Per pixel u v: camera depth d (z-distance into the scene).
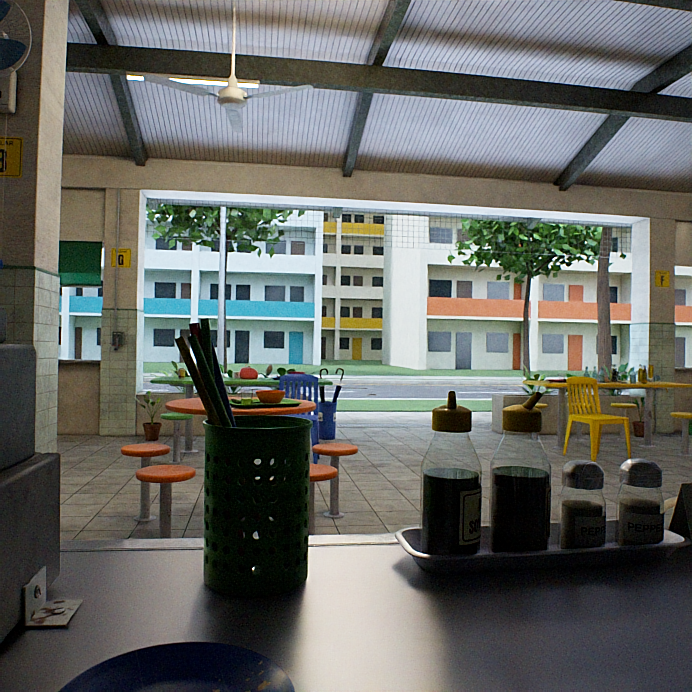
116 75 5.639
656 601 0.446
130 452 3.552
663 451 6.501
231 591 0.445
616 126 6.562
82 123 6.545
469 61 5.835
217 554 0.451
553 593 0.461
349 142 6.892
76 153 7.047
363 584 0.476
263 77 5.396
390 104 6.430
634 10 4.839
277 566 0.449
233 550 0.445
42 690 0.315
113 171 6.982
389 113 6.573
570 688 0.328
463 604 0.440
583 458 6.031
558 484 4.832
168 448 3.686
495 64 5.882
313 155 7.254
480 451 6.386
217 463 0.467
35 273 3.228
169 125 6.639
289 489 0.455
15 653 0.353
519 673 0.344
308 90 6.201
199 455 5.868
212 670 0.325
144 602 0.433
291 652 0.366
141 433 7.023
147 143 6.925
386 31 4.939
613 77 6.075
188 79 5.353
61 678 0.328
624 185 8.039
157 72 5.274
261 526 0.444
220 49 5.626
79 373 7.001
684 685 0.329
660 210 8.010
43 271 3.340
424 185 7.529
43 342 3.373
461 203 7.598
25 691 0.314
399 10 4.618
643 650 0.371
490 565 0.498
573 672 0.345
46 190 3.381
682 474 5.262
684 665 0.351
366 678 0.338
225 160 7.292
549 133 6.960
